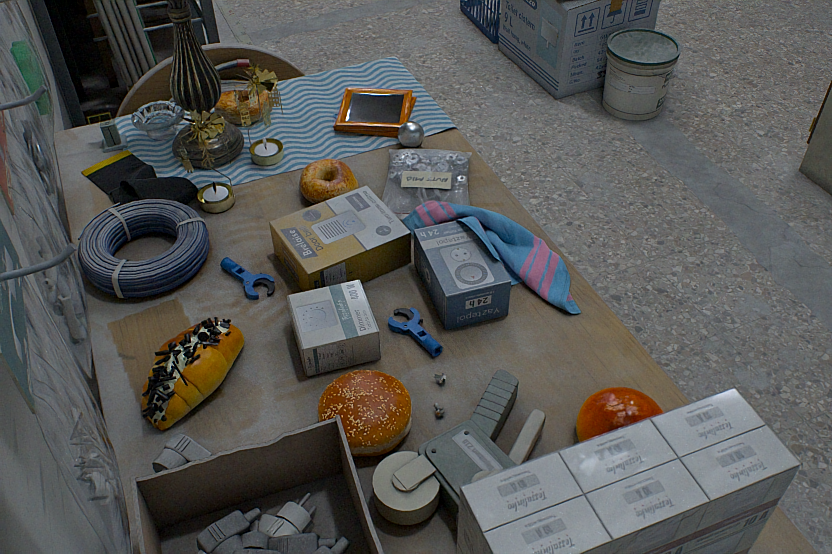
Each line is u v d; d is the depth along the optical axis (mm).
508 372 888
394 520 783
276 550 727
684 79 2925
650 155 2580
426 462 799
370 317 931
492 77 2947
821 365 1938
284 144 1276
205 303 1020
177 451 818
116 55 2178
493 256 991
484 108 2793
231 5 3404
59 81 2100
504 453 808
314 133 1298
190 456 820
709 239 2279
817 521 1638
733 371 1927
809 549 770
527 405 899
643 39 2684
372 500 813
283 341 972
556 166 2540
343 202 1080
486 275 966
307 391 916
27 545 517
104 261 1016
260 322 995
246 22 3287
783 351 1972
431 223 1092
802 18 3273
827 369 1929
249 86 1194
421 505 769
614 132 2678
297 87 1401
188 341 901
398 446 860
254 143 1251
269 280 1040
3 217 782
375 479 791
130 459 851
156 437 871
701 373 1923
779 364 1942
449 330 982
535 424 842
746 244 2261
